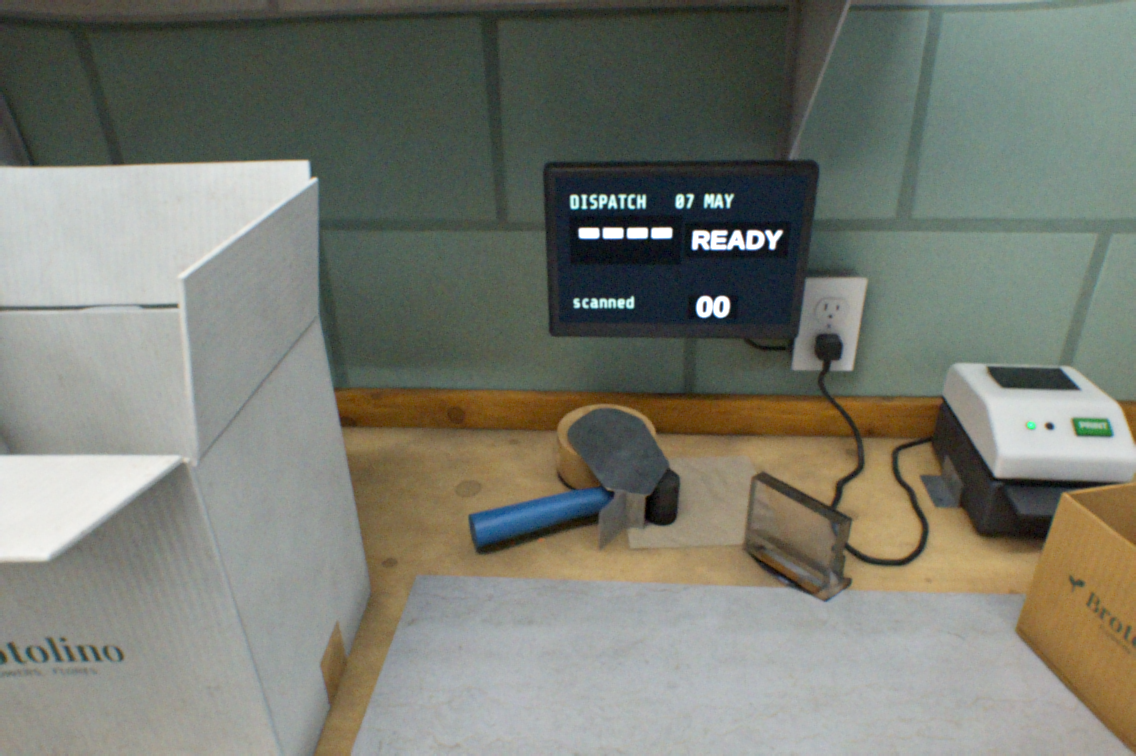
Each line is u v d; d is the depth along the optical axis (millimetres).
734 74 803
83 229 599
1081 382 810
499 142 854
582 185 740
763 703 613
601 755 575
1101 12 753
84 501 350
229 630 465
